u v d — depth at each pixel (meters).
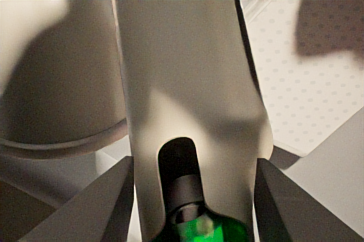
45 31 0.260
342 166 0.394
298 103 0.348
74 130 0.273
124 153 0.370
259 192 0.160
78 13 0.262
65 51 0.263
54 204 0.339
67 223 0.138
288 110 0.350
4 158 0.318
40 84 0.265
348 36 0.324
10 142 0.276
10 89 0.267
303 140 0.365
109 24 0.271
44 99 0.267
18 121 0.271
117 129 0.279
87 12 0.264
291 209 0.143
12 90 0.267
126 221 0.159
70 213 0.141
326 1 0.310
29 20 0.259
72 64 0.264
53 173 0.332
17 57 0.262
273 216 0.148
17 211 1.056
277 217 0.144
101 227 0.137
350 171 0.398
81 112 0.271
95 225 0.137
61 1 0.260
